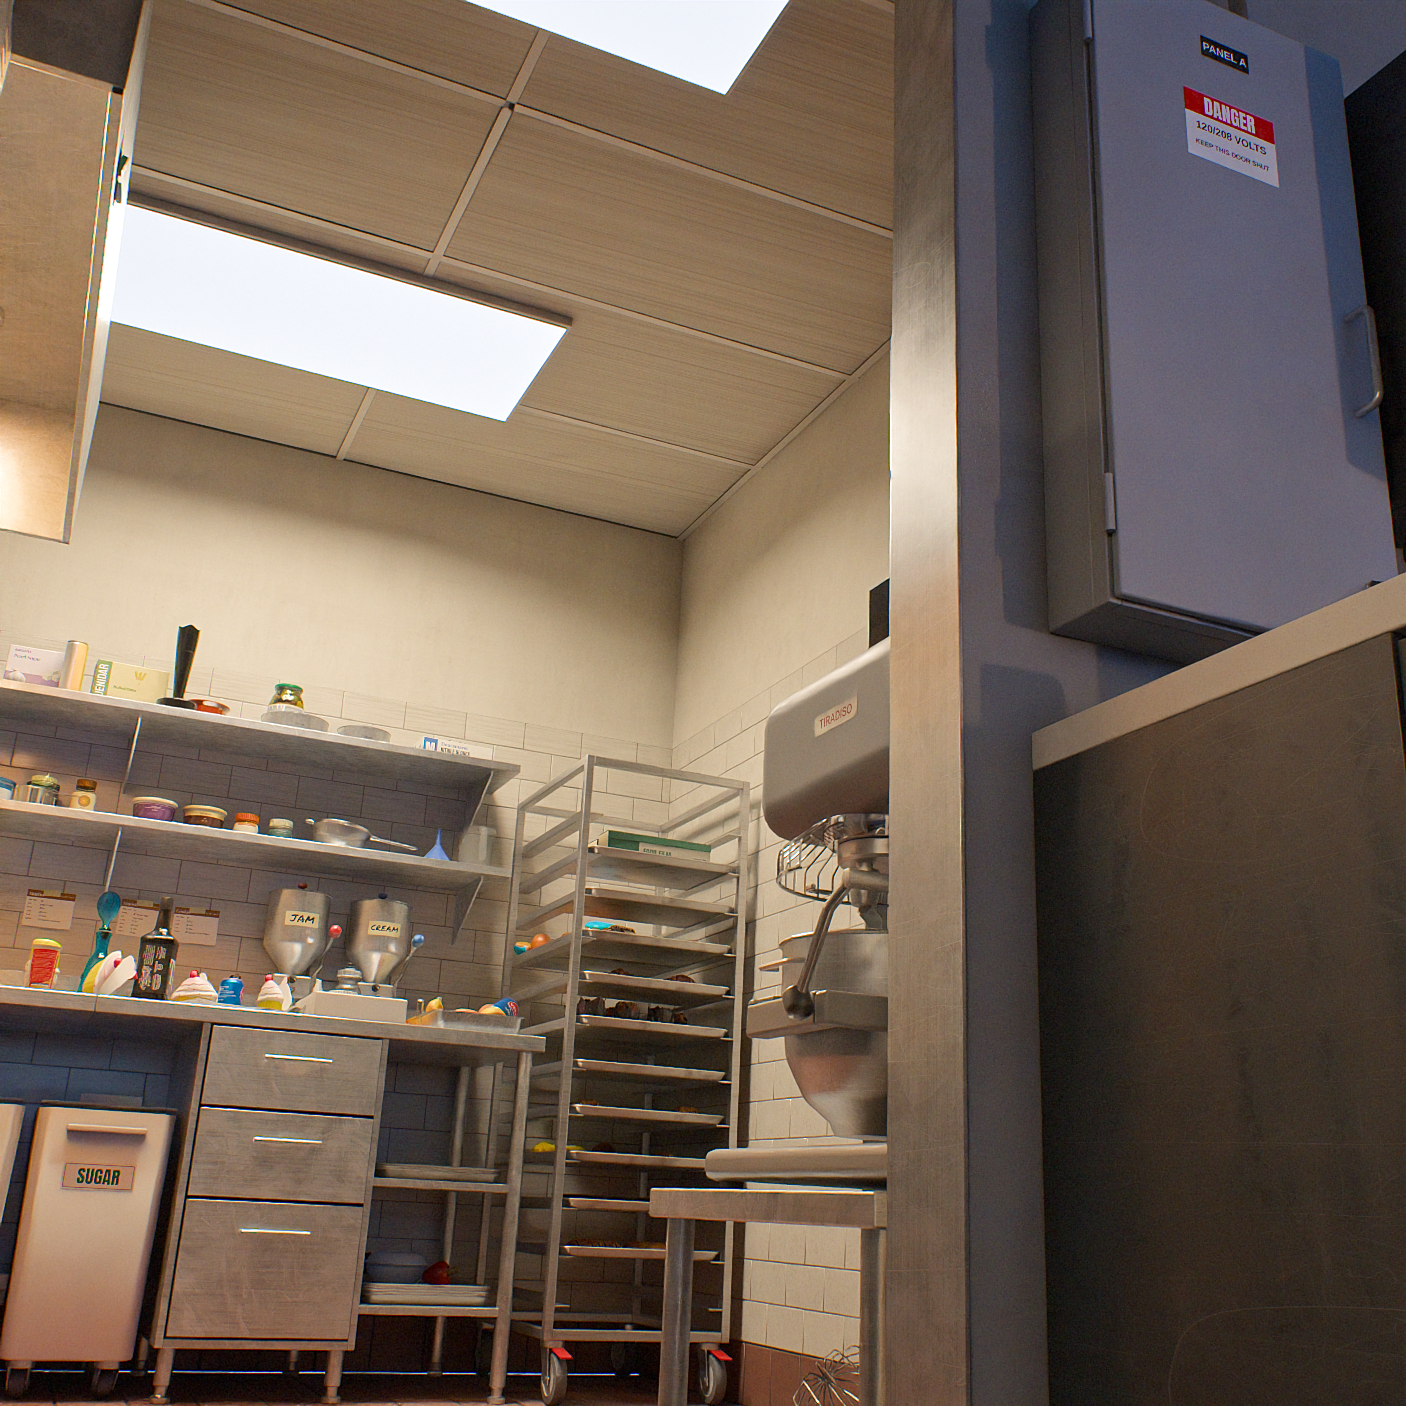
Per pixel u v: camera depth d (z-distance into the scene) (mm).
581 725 5093
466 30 3142
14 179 2969
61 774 4359
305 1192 3649
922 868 1435
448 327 4151
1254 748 1176
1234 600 1471
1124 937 1277
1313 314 1647
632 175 3556
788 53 3160
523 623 5110
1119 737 1333
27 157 2904
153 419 4772
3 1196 3438
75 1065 4160
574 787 5018
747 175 3537
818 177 3531
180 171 3622
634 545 5379
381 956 4368
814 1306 3674
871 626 4036
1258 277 1626
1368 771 1068
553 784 4521
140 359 4455
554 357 4334
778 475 4782
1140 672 1540
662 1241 4562
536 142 3462
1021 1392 1256
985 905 1379
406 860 4392
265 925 4477
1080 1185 1273
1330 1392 1005
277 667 4713
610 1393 4061
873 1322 1440
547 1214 4583
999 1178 1305
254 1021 3710
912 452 1601
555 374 4423
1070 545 1493
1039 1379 1266
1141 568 1431
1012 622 1488
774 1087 4069
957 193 1620
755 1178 1783
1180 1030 1196
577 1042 4502
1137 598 1421
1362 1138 1018
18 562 4476
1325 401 1614
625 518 5322
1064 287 1585
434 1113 4527
